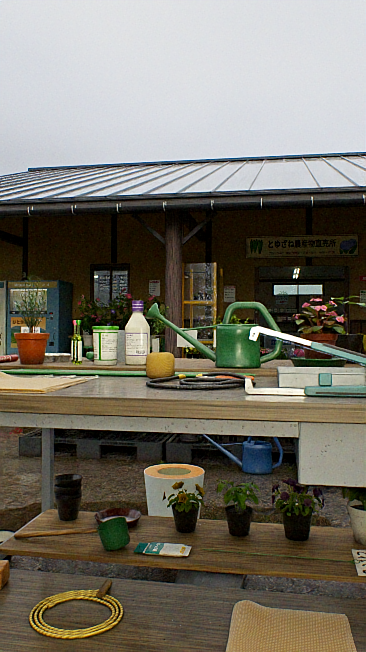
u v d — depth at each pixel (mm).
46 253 11075
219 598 1577
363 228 10020
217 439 4047
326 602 1556
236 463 3767
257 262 10346
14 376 1656
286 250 10231
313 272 17245
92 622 1443
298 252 10193
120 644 1343
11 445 4544
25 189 9067
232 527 2056
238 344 1761
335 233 10105
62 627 1418
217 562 1823
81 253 10947
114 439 4130
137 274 10746
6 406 1204
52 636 1369
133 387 1362
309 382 1366
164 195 7183
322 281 18453
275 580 2116
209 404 1126
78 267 10956
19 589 1624
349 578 1719
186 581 2096
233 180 8817
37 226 11113
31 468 3800
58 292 10257
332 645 1328
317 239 10135
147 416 1149
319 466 1130
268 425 1154
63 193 8252
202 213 10534
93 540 2008
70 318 10825
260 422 1157
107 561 1855
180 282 7677
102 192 8054
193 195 7115
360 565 1797
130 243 10775
